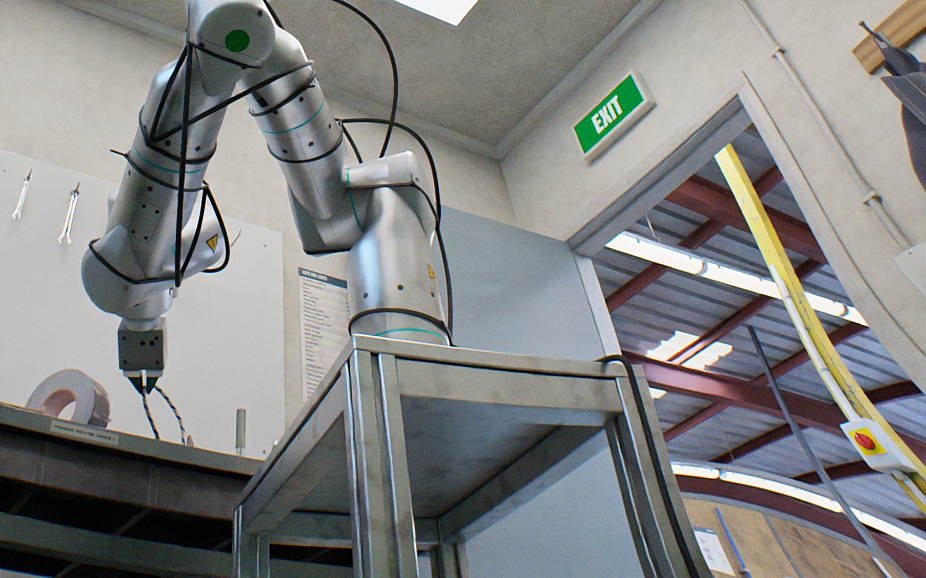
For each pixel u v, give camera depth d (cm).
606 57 284.1
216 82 92.2
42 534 97.7
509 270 244.7
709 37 242.1
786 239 491.0
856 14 192.7
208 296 206.6
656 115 252.0
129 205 99.4
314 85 100.8
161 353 120.7
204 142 96.8
